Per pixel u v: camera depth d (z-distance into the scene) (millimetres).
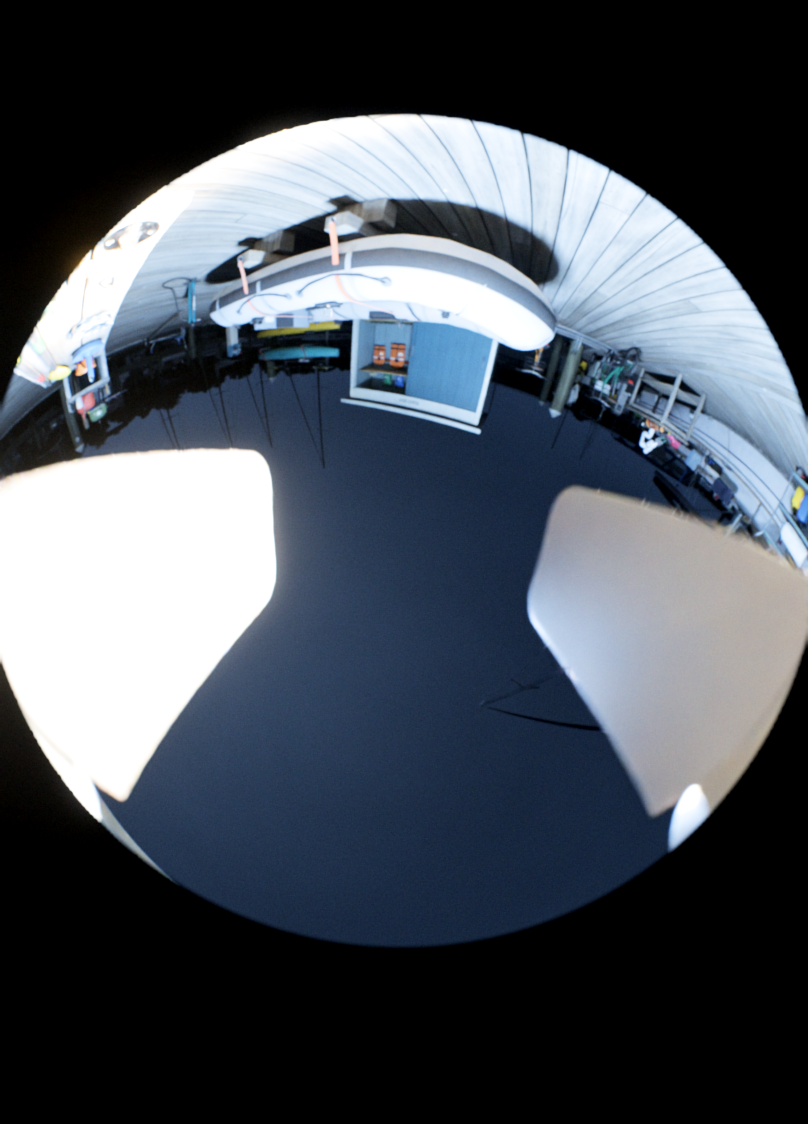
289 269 774
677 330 600
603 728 3724
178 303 1334
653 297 481
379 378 4740
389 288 826
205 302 1771
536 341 1025
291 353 4268
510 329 933
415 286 779
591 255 489
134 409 45617
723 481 1661
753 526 1316
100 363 1020
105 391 1396
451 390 3707
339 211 526
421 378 3774
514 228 555
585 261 587
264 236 665
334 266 730
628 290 613
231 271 1098
